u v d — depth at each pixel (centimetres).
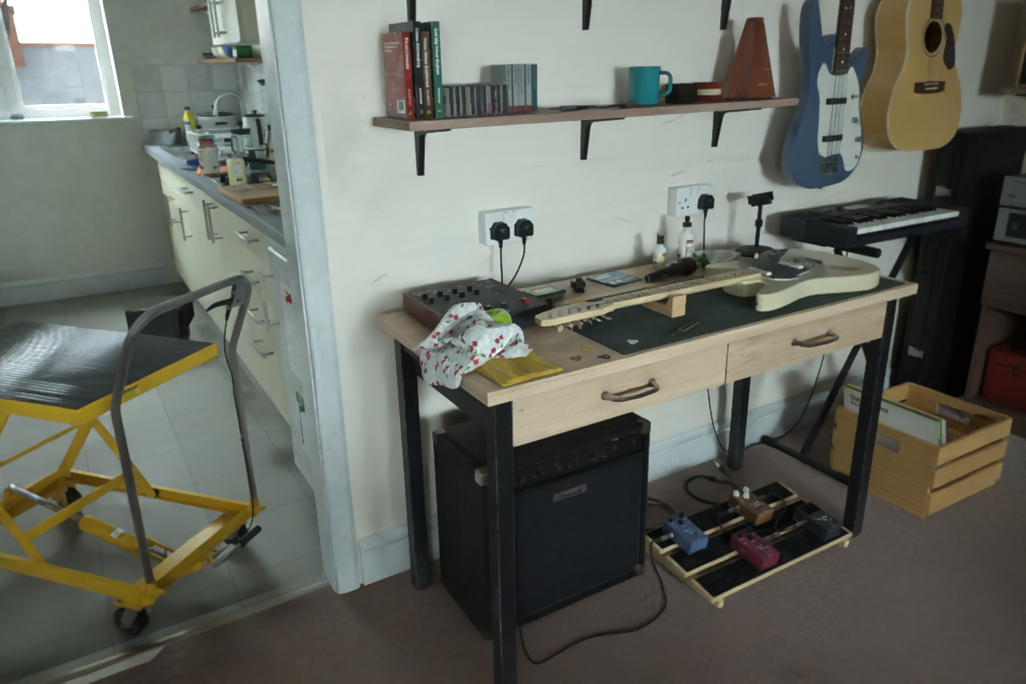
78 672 182.2
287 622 196.7
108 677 180.9
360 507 203.9
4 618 201.3
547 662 181.7
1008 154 285.6
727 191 241.2
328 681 177.7
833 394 265.5
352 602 203.4
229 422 308.4
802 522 221.5
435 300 179.1
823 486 253.8
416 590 207.4
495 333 149.8
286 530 235.6
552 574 192.7
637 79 198.1
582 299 193.9
